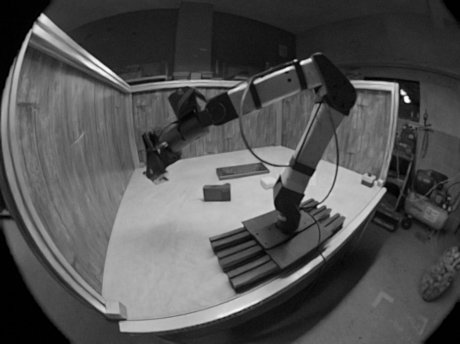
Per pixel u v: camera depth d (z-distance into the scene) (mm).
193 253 371
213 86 1104
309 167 317
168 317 182
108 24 1032
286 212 340
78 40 813
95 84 342
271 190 718
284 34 2548
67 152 206
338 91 243
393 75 1316
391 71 1321
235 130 1308
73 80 195
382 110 644
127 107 811
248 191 712
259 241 359
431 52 568
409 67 1029
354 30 1544
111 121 551
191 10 1483
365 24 1314
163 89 933
